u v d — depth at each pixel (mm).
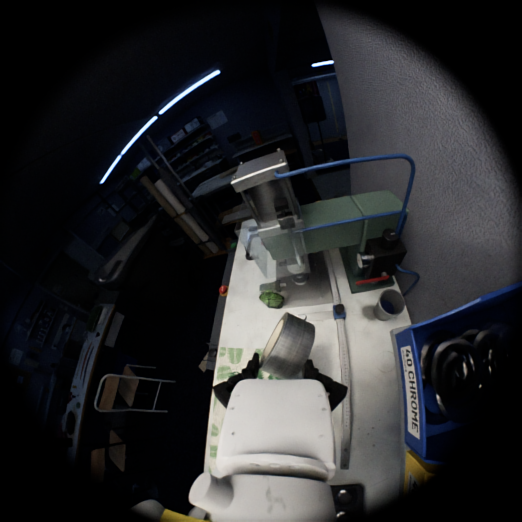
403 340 104
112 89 479
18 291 896
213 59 819
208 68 975
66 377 1347
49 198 884
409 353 89
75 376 904
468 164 80
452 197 134
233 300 628
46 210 971
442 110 76
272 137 2754
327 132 3909
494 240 70
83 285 4023
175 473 614
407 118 155
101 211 2847
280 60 860
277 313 521
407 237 316
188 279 1950
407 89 109
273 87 1853
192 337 1597
